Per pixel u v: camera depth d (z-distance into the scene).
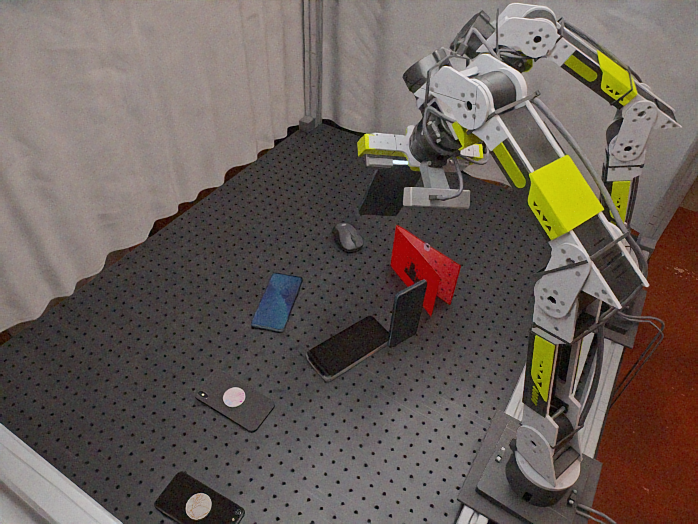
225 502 0.840
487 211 1.427
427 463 0.908
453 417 0.974
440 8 1.329
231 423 0.947
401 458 0.913
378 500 0.860
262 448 0.916
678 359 2.223
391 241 1.322
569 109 1.301
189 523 0.815
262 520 0.830
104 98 1.039
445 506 0.857
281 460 0.901
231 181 1.477
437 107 0.652
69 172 1.049
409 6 1.356
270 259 1.257
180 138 1.274
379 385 1.017
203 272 1.217
